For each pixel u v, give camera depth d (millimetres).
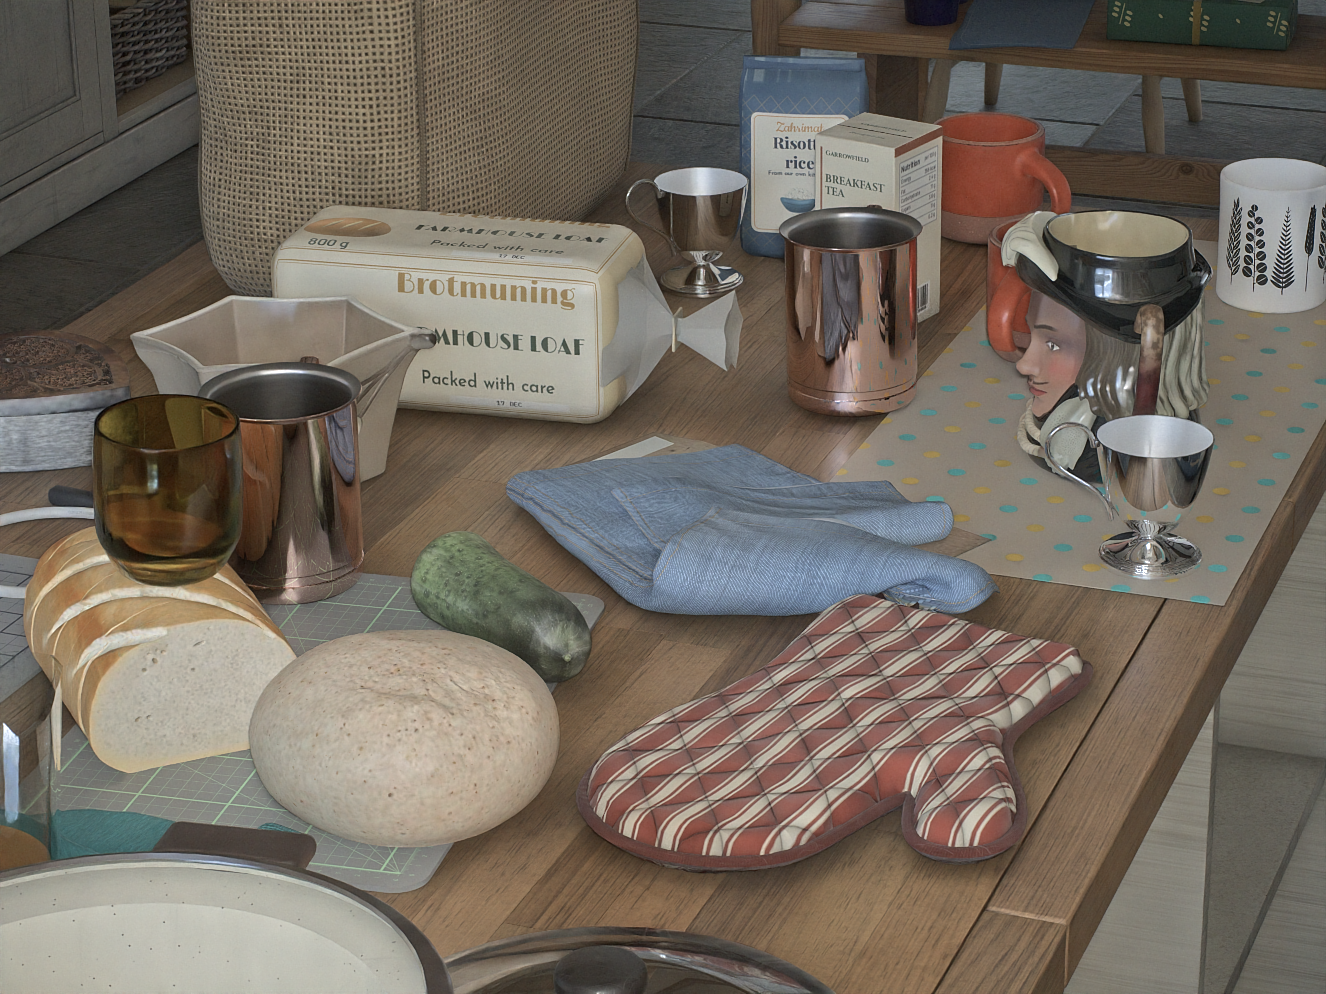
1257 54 4805
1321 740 2675
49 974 1356
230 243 2421
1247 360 2338
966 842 1671
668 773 1722
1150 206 5626
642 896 1659
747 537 1958
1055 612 1960
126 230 5579
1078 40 4886
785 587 1931
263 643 1786
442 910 1649
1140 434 2027
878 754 1733
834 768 1725
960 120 2615
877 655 1845
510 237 2246
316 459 1941
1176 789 2157
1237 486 2129
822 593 1934
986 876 1673
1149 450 2029
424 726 1679
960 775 1714
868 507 2062
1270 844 2549
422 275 2218
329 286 2237
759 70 2525
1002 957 1600
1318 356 2344
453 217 2288
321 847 1703
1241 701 2688
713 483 2100
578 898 1658
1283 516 2087
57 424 2172
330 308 2195
